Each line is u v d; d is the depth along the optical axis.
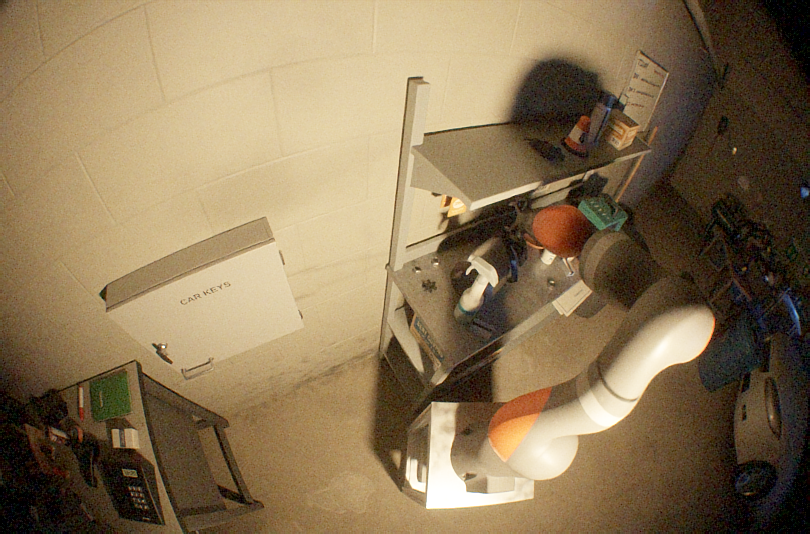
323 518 1.217
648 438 1.393
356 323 1.376
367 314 1.360
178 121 0.426
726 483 0.819
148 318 0.598
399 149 0.752
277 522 1.169
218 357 0.871
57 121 0.254
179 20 0.287
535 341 1.918
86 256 0.469
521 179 0.651
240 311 0.766
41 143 0.250
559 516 1.171
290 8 0.371
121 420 0.648
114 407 0.658
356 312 1.296
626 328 0.352
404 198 0.832
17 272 0.332
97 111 0.305
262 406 1.583
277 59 0.440
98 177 0.388
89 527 0.347
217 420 1.348
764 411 0.693
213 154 0.517
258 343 0.926
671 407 1.508
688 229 2.973
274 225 0.740
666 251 2.601
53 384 0.597
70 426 0.564
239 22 0.349
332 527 1.188
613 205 1.114
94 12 0.171
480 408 0.965
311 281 0.986
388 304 1.290
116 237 0.498
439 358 1.203
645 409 1.540
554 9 0.545
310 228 0.811
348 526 1.199
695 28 0.759
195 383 1.093
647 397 1.598
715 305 2.138
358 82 0.556
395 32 0.493
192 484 0.793
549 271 1.135
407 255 1.089
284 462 1.397
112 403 0.664
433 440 0.896
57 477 0.408
